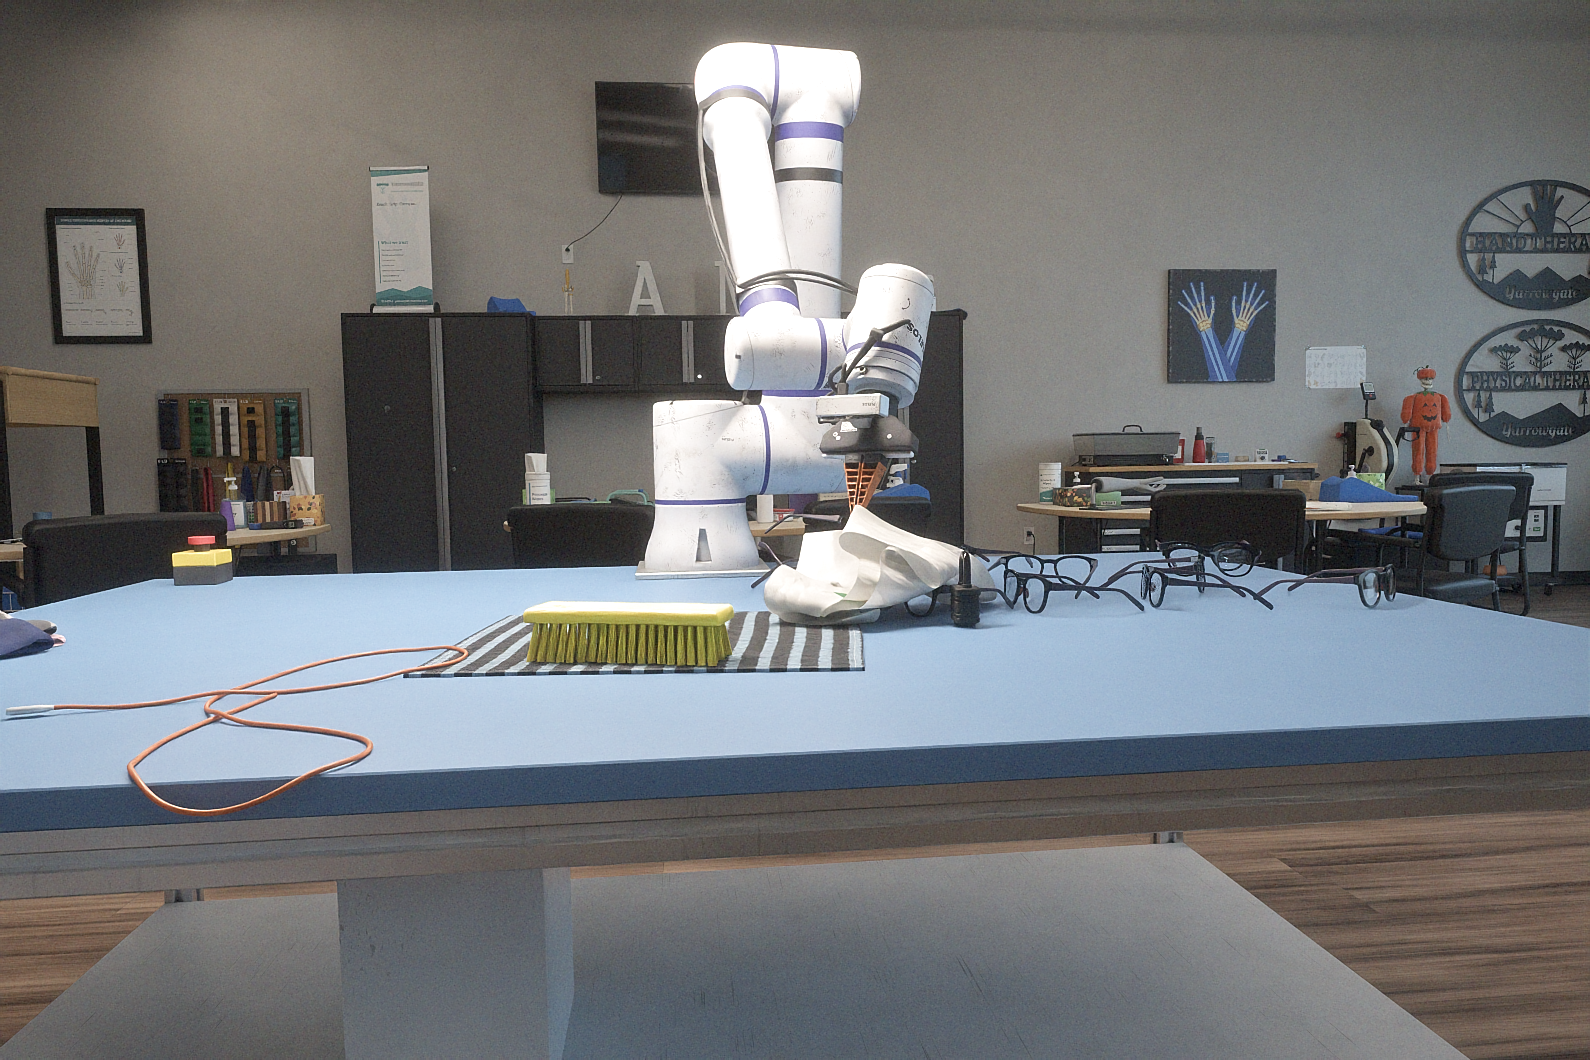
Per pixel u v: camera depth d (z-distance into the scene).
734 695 0.906
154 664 1.088
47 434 6.517
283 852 0.715
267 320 6.597
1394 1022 1.435
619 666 1.021
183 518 3.541
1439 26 7.215
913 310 1.385
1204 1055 1.364
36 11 6.341
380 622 1.348
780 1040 1.414
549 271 6.746
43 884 0.688
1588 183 7.404
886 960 1.633
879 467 1.350
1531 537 7.023
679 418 1.796
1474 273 7.342
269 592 1.678
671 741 0.763
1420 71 7.225
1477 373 7.397
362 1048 1.236
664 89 6.625
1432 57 7.226
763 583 1.695
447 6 6.571
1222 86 7.095
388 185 6.374
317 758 0.733
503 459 6.342
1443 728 0.784
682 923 1.774
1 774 0.707
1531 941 2.173
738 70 1.711
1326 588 1.531
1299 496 4.131
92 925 2.354
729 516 1.823
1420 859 2.612
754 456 1.820
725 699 0.892
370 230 6.620
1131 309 7.142
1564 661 0.994
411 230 6.391
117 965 1.656
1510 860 2.597
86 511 6.571
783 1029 1.441
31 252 6.434
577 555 3.727
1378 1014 1.456
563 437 6.828
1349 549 4.997
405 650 1.135
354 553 6.295
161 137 6.460
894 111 6.890
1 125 6.367
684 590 1.622
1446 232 7.326
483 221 6.683
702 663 1.015
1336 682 0.920
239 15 6.455
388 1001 1.236
